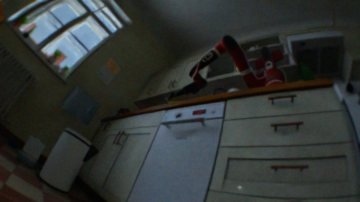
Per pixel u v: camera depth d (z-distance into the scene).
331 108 0.348
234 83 1.301
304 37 0.738
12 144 0.810
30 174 0.627
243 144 0.550
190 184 0.585
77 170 0.879
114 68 2.000
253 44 1.422
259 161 0.474
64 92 1.447
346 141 0.255
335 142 0.290
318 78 0.909
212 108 0.775
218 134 0.656
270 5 1.475
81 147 0.891
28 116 1.106
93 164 1.264
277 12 1.509
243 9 1.765
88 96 1.628
